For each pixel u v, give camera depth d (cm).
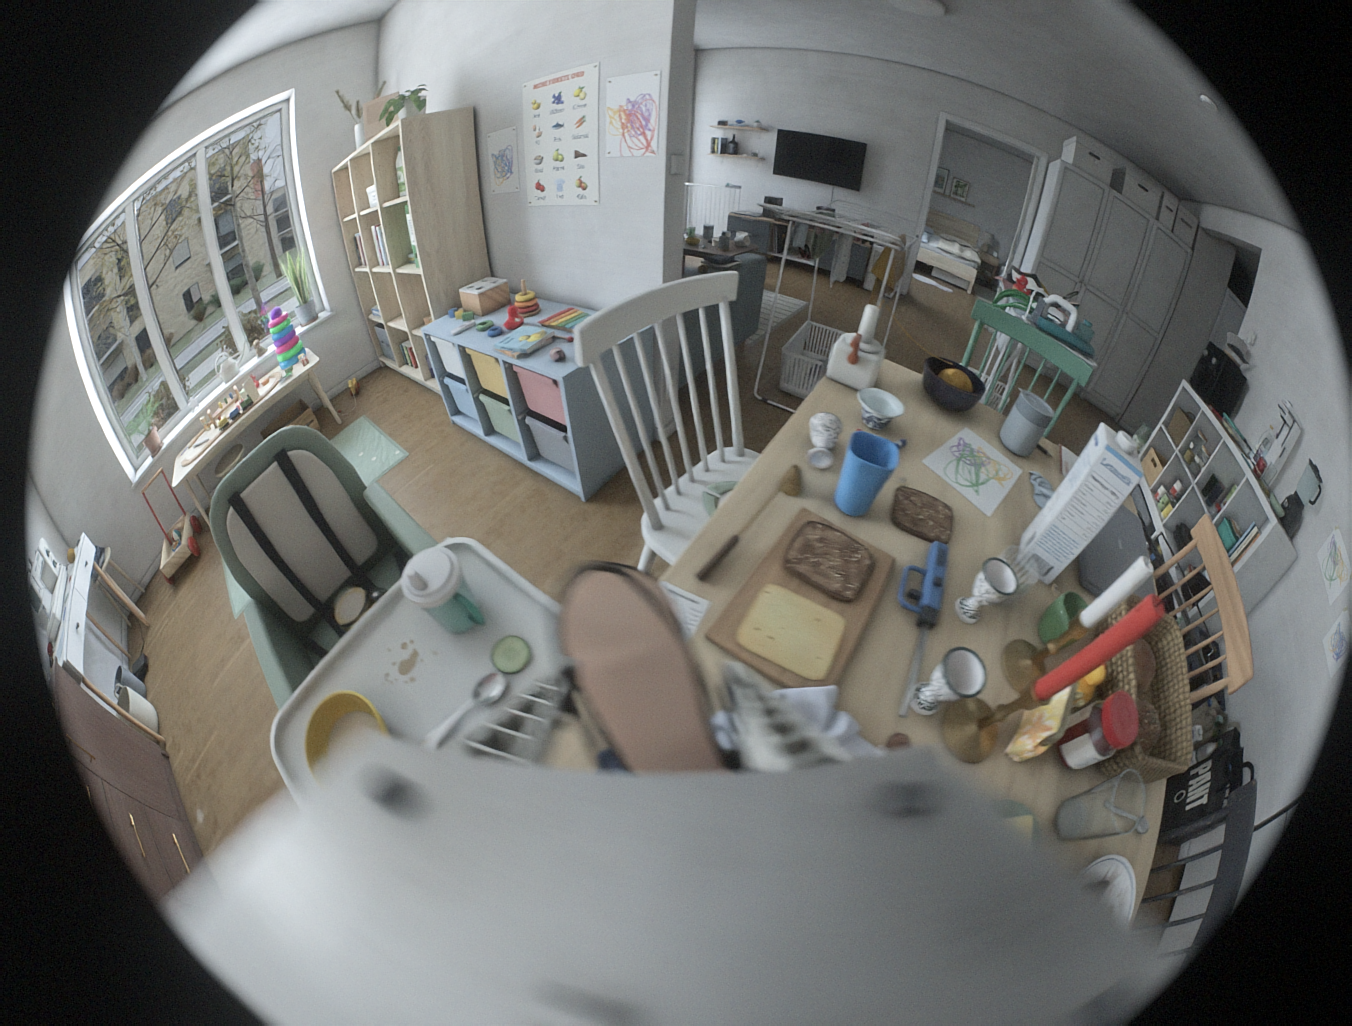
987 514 55.7
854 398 74.2
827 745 8.6
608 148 99.1
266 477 41.2
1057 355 87.7
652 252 120.7
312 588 53.0
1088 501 37.1
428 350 151.3
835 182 323.7
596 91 84.3
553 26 66.4
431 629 42.9
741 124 315.6
